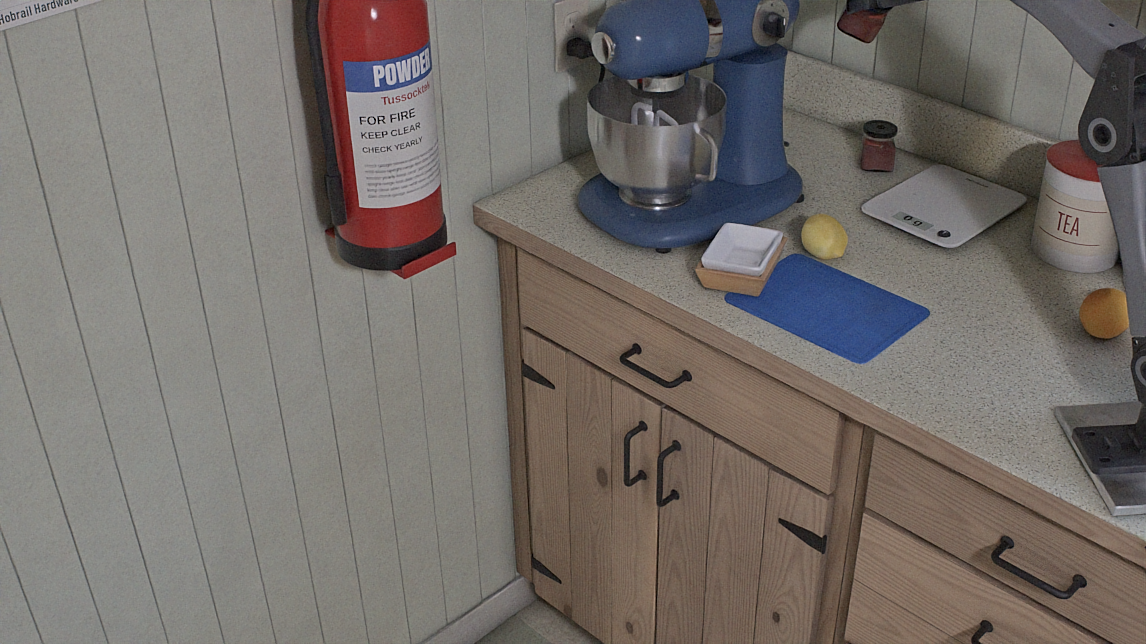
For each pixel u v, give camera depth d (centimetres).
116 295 157.6
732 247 180.1
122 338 160.7
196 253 164.1
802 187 195.9
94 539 169.2
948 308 170.7
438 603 230.4
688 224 183.7
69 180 147.0
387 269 168.5
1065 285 175.2
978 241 185.6
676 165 178.6
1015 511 147.4
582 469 209.6
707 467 185.8
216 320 170.5
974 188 195.8
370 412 198.8
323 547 202.7
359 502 204.8
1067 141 179.9
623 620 219.5
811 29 217.4
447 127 187.5
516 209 195.2
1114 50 127.8
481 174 196.3
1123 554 135.3
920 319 168.0
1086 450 141.3
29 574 163.5
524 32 191.3
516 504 233.7
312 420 190.5
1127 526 134.2
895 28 205.1
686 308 171.4
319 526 200.2
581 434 205.7
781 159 195.5
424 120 161.1
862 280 176.4
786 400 168.1
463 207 196.3
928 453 150.1
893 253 183.0
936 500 155.8
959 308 170.6
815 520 173.4
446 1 178.0
